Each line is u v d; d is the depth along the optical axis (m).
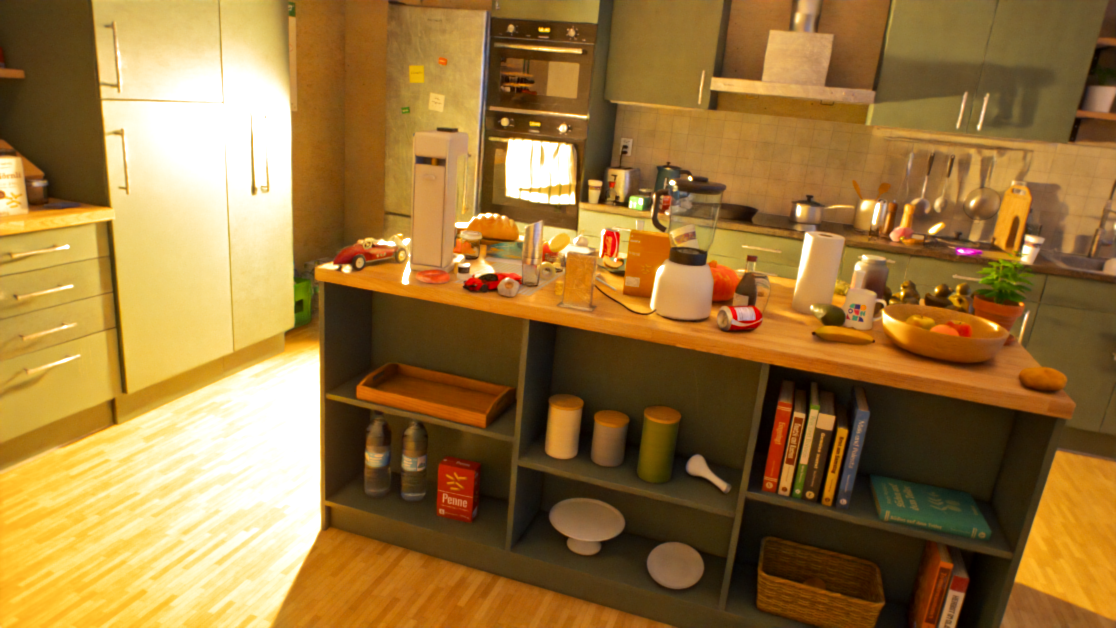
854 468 1.897
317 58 4.673
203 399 3.354
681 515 2.348
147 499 2.559
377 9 4.785
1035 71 3.477
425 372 2.481
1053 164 3.840
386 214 4.401
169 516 2.476
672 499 2.051
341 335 2.362
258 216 3.533
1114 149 3.742
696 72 3.945
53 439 2.800
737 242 3.860
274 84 3.479
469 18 3.941
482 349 2.418
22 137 2.809
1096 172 3.790
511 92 4.029
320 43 4.675
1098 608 2.459
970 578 2.086
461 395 2.391
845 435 1.882
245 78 3.296
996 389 1.703
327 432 2.384
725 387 2.195
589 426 2.369
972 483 2.045
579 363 2.323
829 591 2.008
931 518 1.869
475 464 2.377
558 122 3.990
